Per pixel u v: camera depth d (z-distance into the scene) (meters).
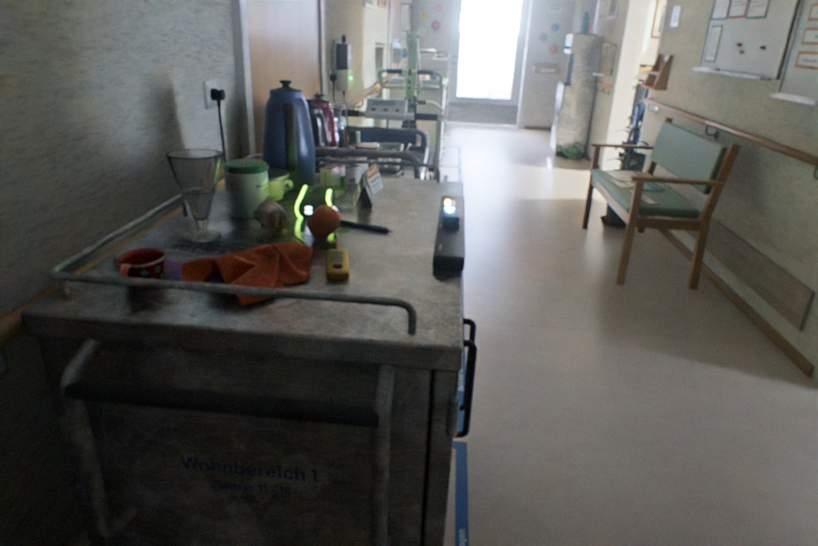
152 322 0.769
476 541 1.617
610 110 5.977
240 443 0.846
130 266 0.827
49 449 1.078
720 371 2.511
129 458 0.879
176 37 1.461
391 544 0.897
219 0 1.706
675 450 2.011
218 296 0.848
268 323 0.777
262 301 0.838
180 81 1.500
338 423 0.718
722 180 3.079
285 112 1.293
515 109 9.054
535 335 2.753
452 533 1.640
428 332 0.771
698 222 3.186
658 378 2.440
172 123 1.473
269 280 0.856
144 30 1.309
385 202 1.348
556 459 1.946
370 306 0.837
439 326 0.788
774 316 2.794
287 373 0.789
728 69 3.412
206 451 0.858
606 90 6.201
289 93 1.338
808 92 2.617
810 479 1.896
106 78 1.178
